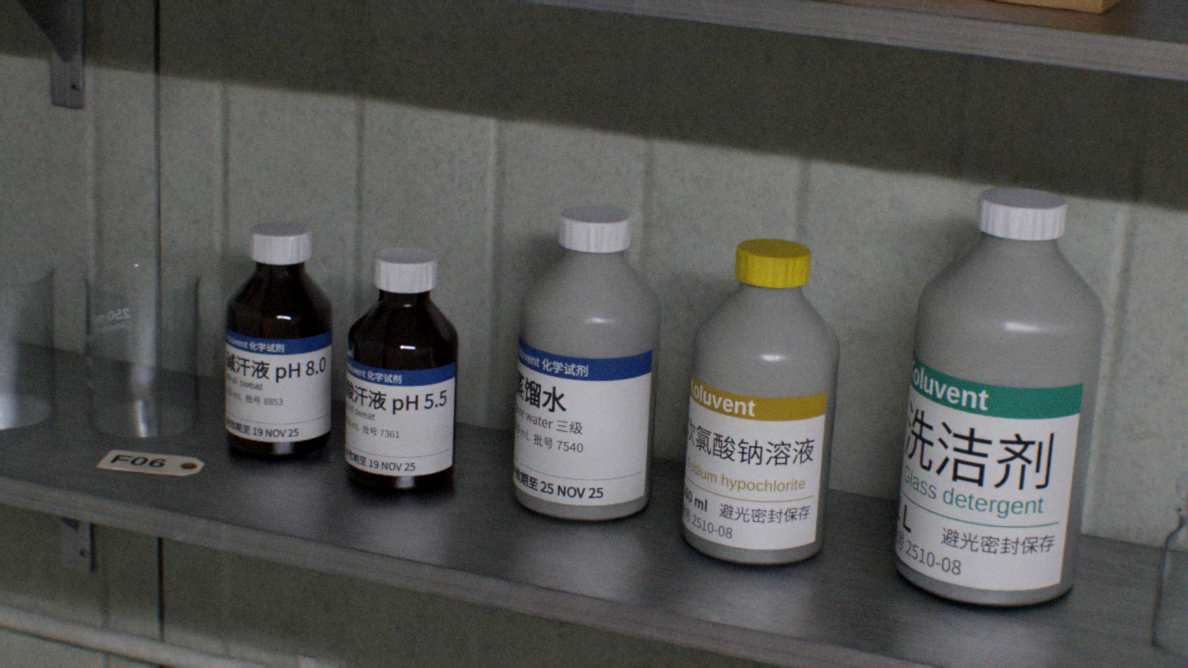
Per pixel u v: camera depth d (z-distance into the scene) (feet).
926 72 4.491
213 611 5.414
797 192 4.649
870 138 4.564
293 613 5.336
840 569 4.386
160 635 5.490
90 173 5.223
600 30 4.704
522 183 4.853
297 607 5.328
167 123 5.117
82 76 5.142
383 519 4.508
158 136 5.141
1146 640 4.145
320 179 5.018
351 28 4.900
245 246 5.127
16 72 5.222
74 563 5.497
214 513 4.493
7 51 5.216
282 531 4.427
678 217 4.750
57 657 5.615
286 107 5.002
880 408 4.703
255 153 5.058
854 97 4.554
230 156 5.082
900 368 4.666
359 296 5.060
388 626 5.254
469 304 4.969
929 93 4.499
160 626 5.483
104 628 5.509
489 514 4.558
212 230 5.147
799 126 4.612
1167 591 4.355
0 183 5.315
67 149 5.226
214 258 5.165
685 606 4.196
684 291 4.788
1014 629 4.166
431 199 4.936
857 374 4.702
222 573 5.380
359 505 4.568
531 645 5.135
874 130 4.557
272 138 5.033
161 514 4.501
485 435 4.970
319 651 5.338
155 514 4.506
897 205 4.580
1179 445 4.504
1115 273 4.464
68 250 5.296
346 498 4.599
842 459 4.761
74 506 4.570
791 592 4.275
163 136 5.129
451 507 4.582
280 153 5.036
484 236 4.916
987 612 4.230
